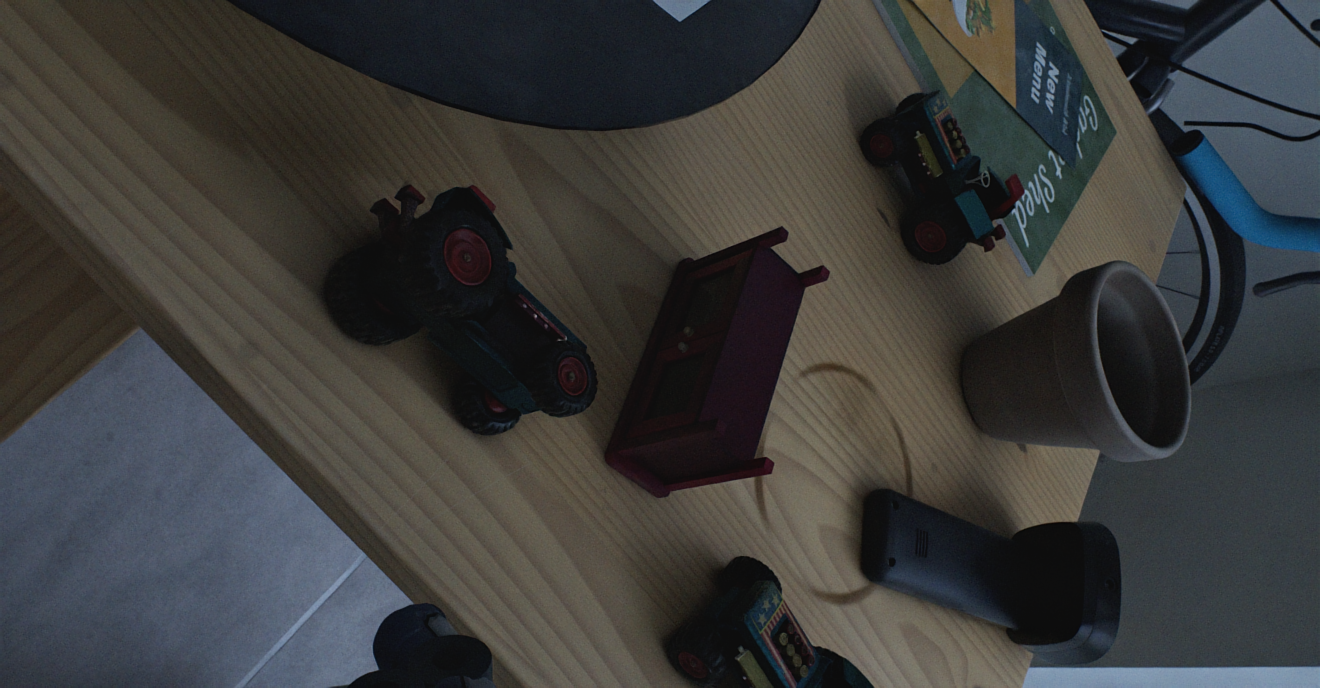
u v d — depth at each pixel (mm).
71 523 1017
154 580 1054
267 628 1113
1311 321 1507
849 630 573
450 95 392
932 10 743
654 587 494
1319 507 1331
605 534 482
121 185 378
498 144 488
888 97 700
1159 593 1370
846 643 569
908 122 660
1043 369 629
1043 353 630
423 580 423
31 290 621
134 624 1034
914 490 634
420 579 423
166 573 1062
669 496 511
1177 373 672
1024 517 702
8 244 618
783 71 635
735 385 474
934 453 654
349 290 406
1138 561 1436
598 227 517
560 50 435
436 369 444
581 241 508
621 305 516
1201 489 1477
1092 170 854
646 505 501
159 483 1075
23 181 365
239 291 398
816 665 491
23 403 606
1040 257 775
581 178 516
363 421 418
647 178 545
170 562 1066
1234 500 1425
